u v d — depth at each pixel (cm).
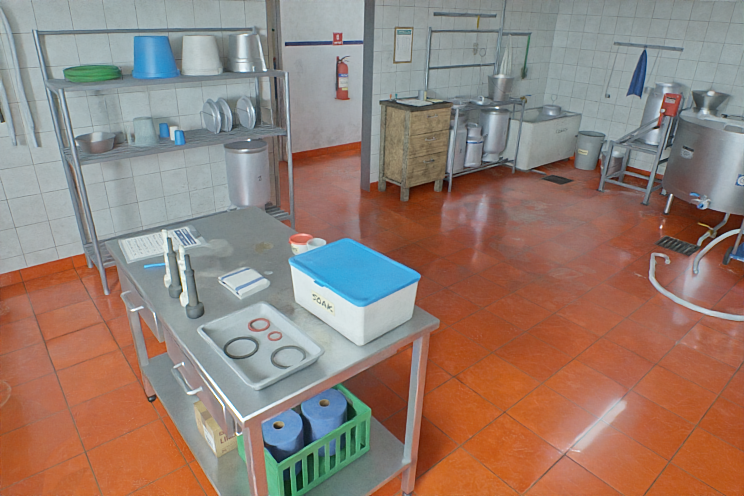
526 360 275.1
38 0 285.8
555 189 545.9
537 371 266.8
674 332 302.9
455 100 507.1
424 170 496.1
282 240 207.9
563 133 616.8
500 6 549.8
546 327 304.7
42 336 280.5
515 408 241.2
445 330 299.0
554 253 399.4
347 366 136.5
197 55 321.3
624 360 276.9
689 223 467.5
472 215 468.4
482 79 573.9
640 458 214.6
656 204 512.7
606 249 409.2
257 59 346.7
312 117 611.9
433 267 371.8
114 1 311.6
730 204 425.6
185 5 340.1
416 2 471.0
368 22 453.3
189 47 320.3
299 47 566.5
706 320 315.9
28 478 195.5
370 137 494.5
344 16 590.1
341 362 137.7
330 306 148.4
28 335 280.8
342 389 188.4
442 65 523.6
